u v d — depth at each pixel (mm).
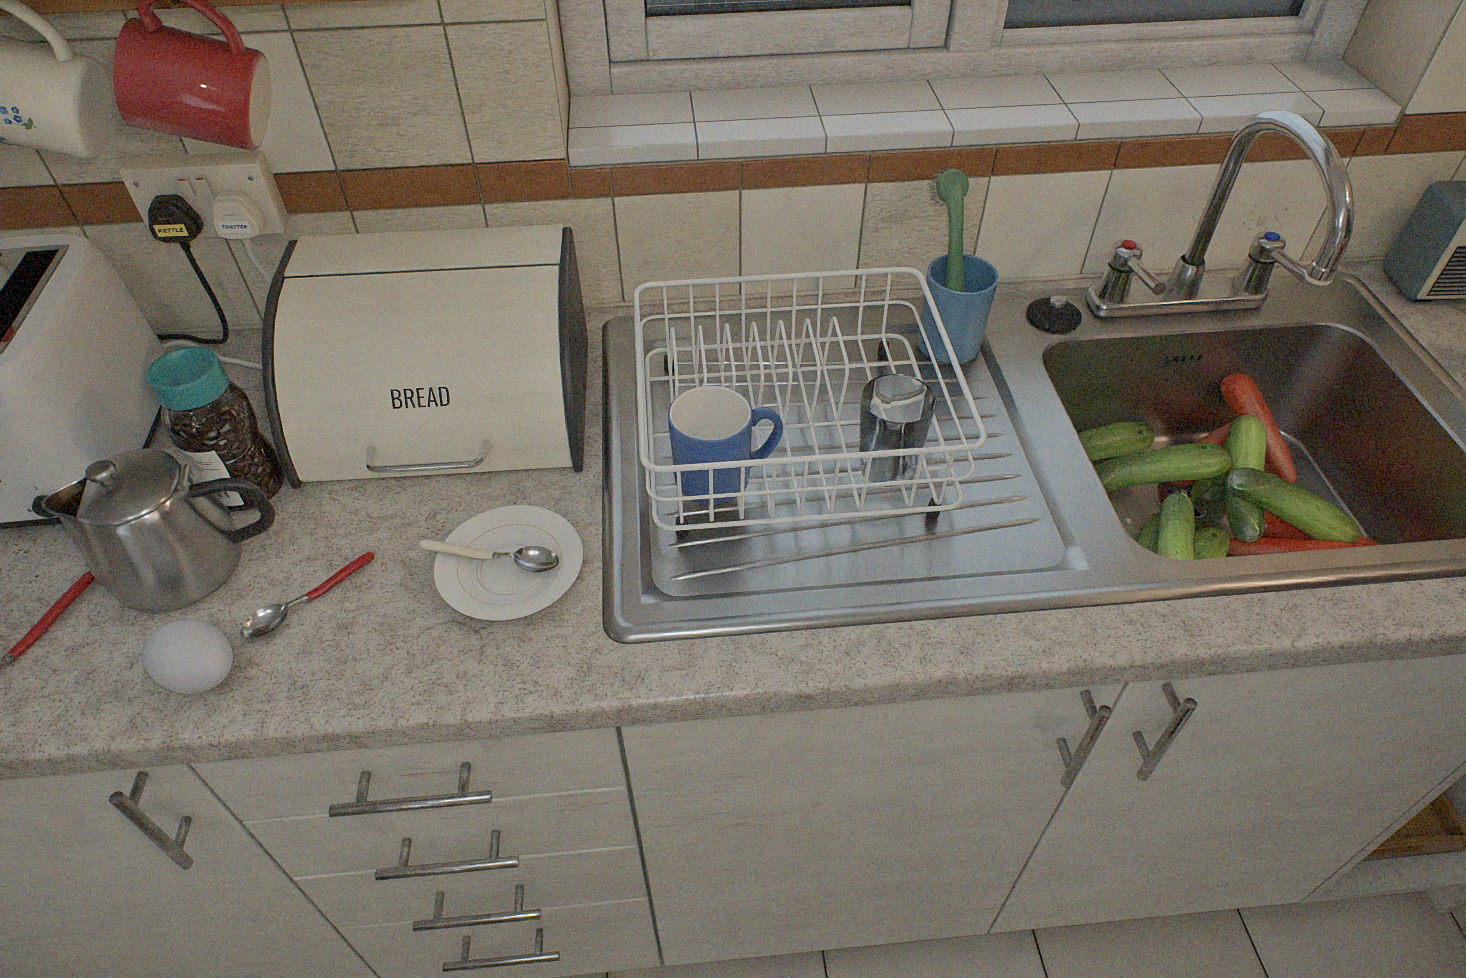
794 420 1091
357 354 969
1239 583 915
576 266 1091
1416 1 1114
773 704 859
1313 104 1148
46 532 978
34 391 886
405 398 973
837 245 1203
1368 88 1177
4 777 829
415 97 1020
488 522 962
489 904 1194
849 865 1210
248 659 872
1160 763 1075
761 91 1183
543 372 978
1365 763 1127
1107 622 893
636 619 895
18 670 866
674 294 1234
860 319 1134
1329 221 921
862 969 1555
